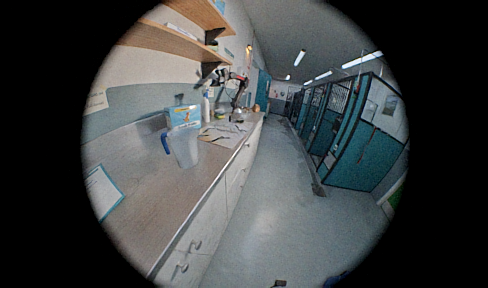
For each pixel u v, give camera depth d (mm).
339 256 404
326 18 504
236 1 524
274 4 576
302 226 795
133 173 198
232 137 501
